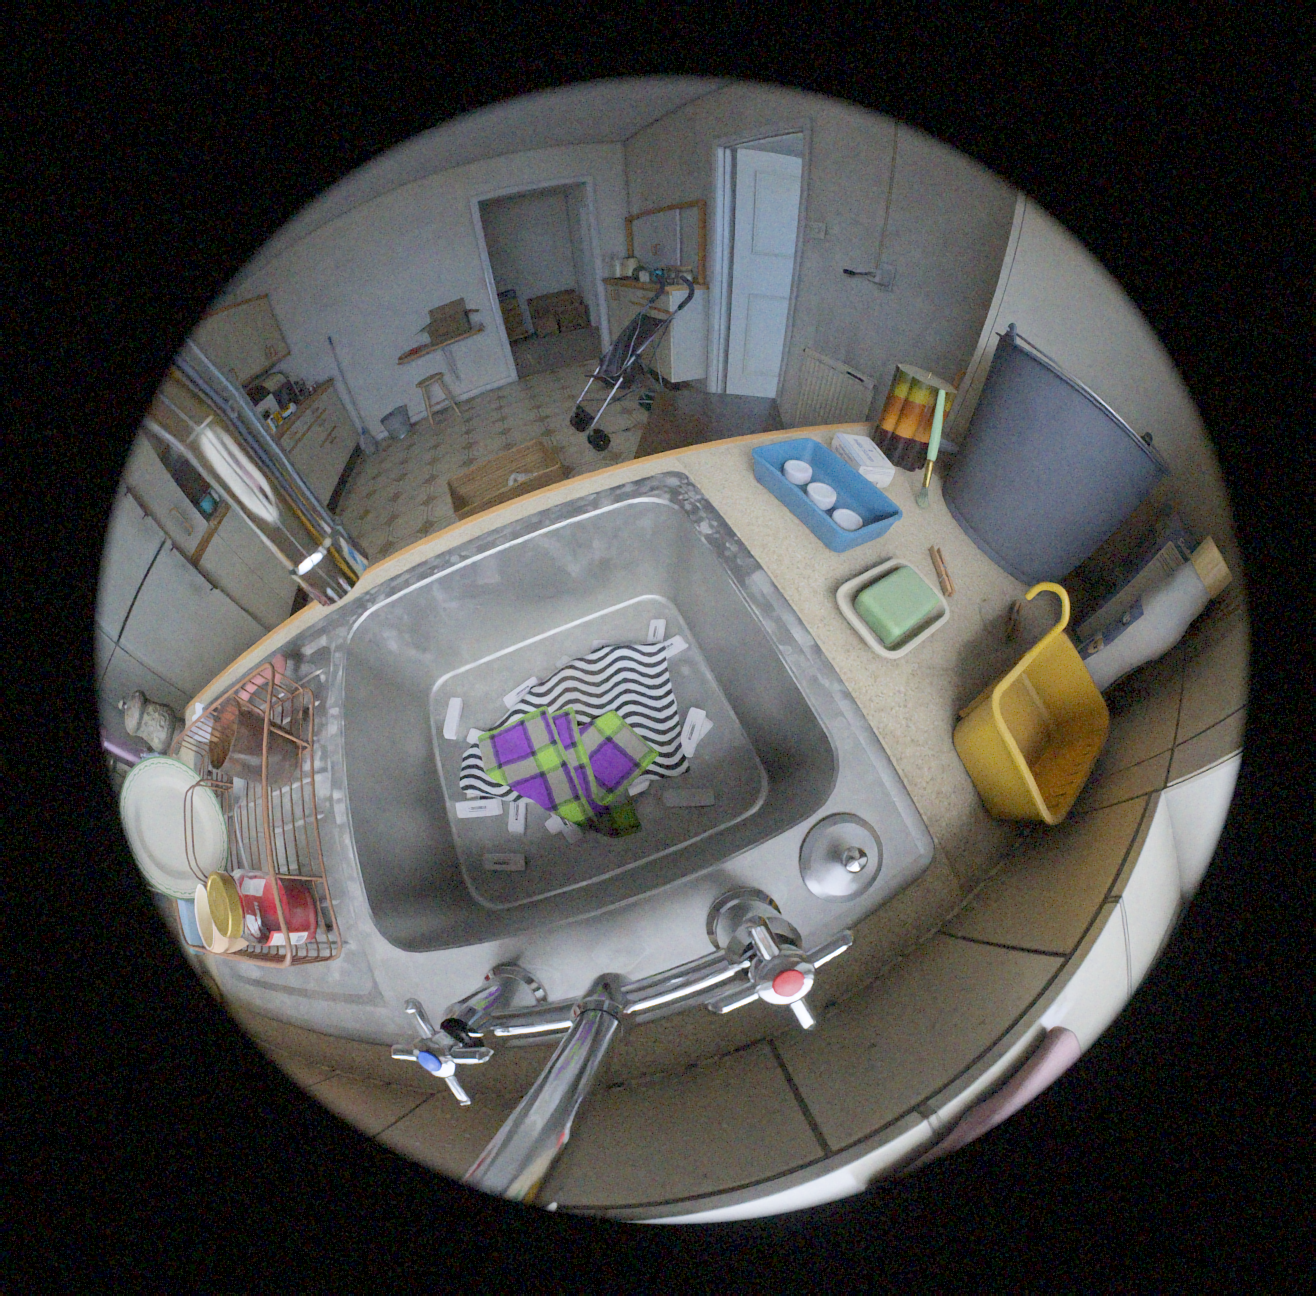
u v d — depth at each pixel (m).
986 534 0.353
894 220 0.512
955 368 0.778
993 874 0.192
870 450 0.418
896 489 0.427
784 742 0.349
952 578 0.348
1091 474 0.181
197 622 0.616
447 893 0.304
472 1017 0.111
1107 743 0.190
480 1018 0.113
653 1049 0.155
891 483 0.434
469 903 0.321
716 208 1.082
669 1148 0.062
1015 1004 0.063
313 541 0.070
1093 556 0.341
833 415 1.407
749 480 0.424
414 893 0.258
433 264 1.465
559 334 3.917
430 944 0.198
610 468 0.442
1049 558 0.293
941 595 0.314
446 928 0.245
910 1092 0.052
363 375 1.968
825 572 0.350
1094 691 0.196
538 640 0.515
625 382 1.768
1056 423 0.187
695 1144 0.063
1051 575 0.313
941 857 0.213
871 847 0.217
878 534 0.358
